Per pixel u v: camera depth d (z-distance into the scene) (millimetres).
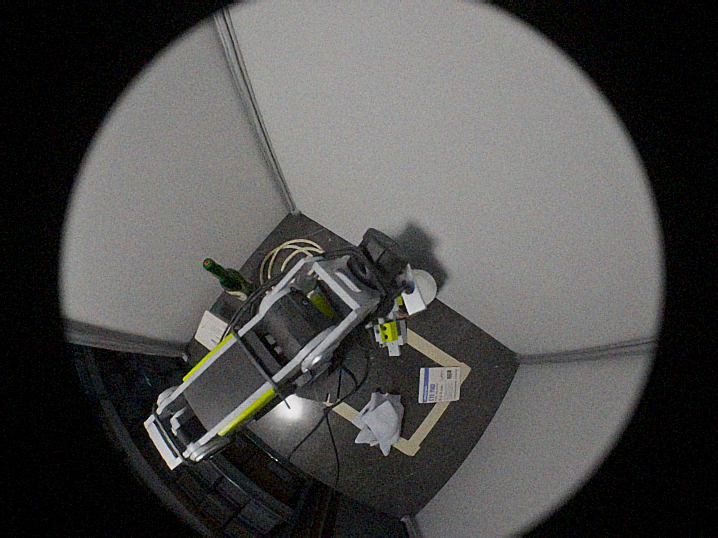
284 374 178
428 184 275
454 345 527
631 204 86
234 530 400
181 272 393
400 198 337
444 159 224
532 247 232
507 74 97
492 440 385
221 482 534
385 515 765
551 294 263
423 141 219
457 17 74
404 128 218
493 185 208
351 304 208
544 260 231
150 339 362
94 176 122
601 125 69
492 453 348
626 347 167
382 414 423
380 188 345
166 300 379
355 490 391
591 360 250
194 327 514
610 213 113
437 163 235
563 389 286
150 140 181
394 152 261
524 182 175
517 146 149
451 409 469
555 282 240
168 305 391
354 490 391
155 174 226
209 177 337
